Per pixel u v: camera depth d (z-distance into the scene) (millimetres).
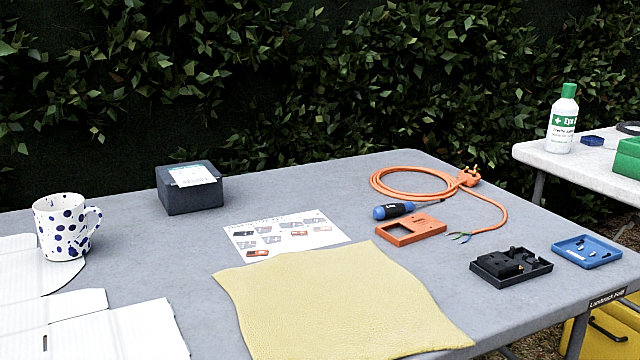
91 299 774
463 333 713
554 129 1454
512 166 2077
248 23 1440
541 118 2149
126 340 689
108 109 1346
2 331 701
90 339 690
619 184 1260
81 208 864
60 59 1227
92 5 1136
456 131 1822
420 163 1375
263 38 1414
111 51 1223
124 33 1227
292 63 1545
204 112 1470
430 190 1202
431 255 921
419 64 1769
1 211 1280
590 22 1995
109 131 1366
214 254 910
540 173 1543
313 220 1042
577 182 1353
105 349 672
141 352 668
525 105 2092
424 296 793
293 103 1493
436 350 684
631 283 865
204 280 832
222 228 1003
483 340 716
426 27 1583
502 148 1934
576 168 1361
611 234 2602
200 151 1505
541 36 1998
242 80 1490
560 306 786
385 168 1315
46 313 741
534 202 1580
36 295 781
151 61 1234
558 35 2040
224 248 930
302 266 871
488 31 1777
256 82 1512
